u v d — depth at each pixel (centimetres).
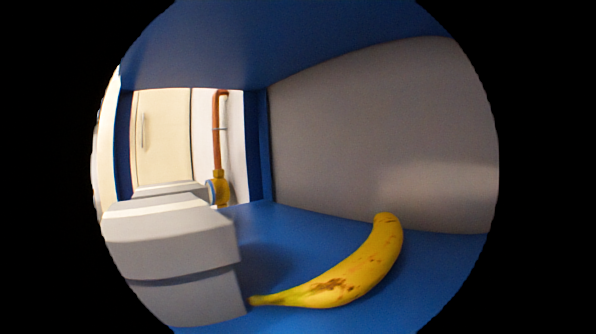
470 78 12.1
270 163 40.6
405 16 12.1
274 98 37.7
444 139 16.9
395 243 13.0
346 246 18.6
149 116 73.6
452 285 7.6
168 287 6.8
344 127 27.0
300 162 34.2
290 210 32.9
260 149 41.4
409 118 19.9
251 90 38.7
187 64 21.5
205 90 70.2
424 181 19.3
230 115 53.0
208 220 9.1
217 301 8.4
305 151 33.0
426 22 11.3
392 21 14.0
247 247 19.7
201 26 13.8
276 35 18.6
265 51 22.4
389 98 21.4
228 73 28.0
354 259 11.5
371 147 24.3
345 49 22.4
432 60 15.9
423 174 19.4
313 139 31.5
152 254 6.3
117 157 22.3
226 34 16.7
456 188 16.1
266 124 39.0
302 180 34.2
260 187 42.0
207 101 68.2
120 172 22.9
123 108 22.3
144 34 9.5
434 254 13.1
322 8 13.6
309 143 32.2
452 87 14.8
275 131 38.4
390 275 12.3
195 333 6.4
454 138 15.9
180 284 7.2
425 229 19.2
